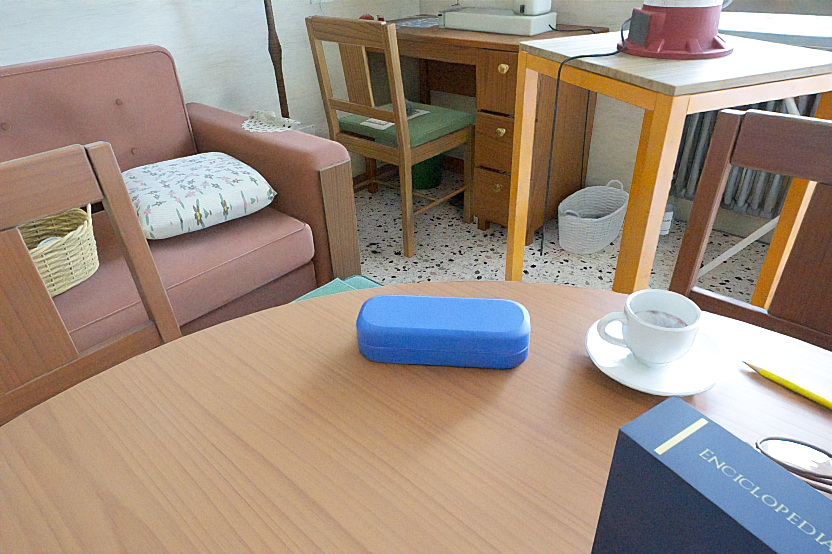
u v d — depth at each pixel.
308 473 0.415
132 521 0.385
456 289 0.621
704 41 1.017
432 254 2.220
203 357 0.535
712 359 0.483
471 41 1.993
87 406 0.483
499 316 0.506
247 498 0.398
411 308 0.522
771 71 0.900
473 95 2.634
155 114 1.638
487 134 2.119
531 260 2.154
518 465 0.415
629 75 0.926
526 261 2.149
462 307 0.520
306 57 2.312
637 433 0.215
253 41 2.115
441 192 2.746
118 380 0.510
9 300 0.746
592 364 0.507
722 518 0.187
